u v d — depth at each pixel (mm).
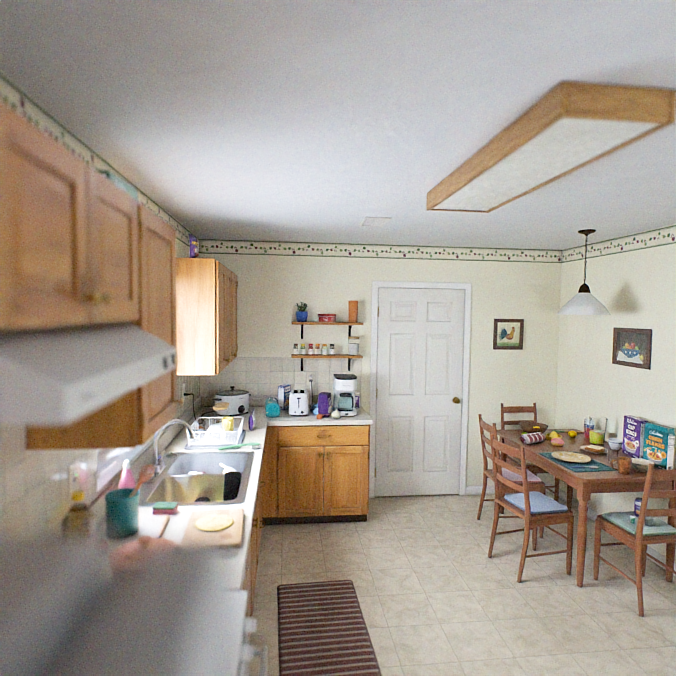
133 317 1385
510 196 2277
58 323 927
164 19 1068
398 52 1191
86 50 1201
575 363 4503
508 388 4756
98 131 1750
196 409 4159
